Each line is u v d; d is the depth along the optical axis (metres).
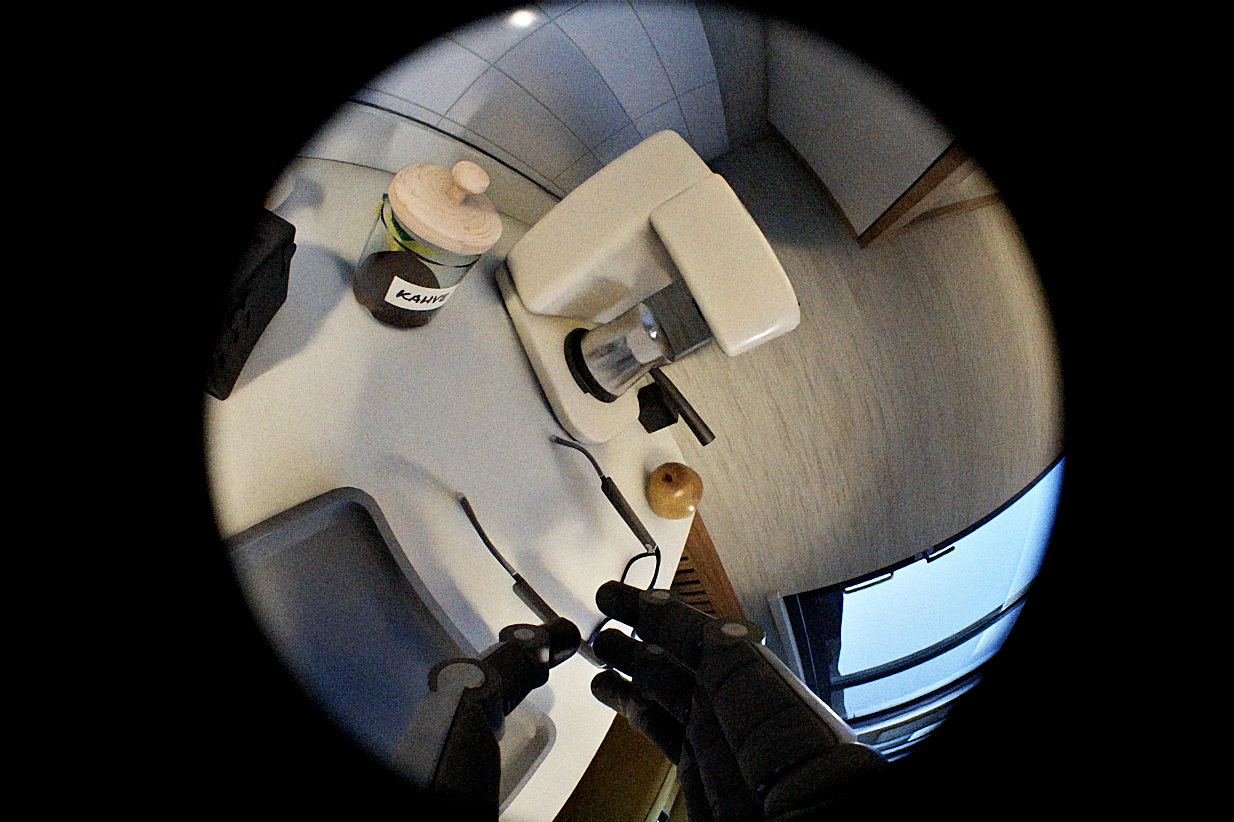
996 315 0.215
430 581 0.112
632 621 0.082
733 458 0.516
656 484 0.317
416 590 0.093
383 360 0.130
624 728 0.618
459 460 0.160
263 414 0.056
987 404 0.268
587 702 0.146
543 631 0.083
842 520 0.454
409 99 0.084
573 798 0.317
